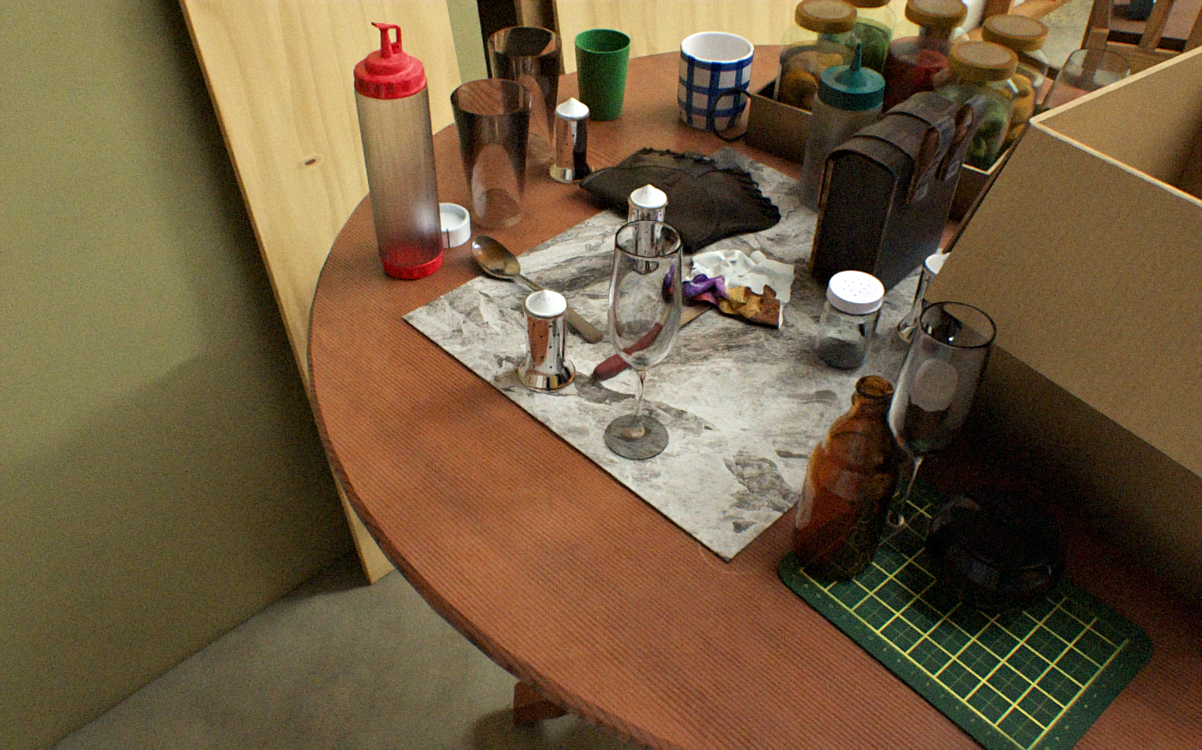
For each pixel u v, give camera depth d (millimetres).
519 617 792
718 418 957
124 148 1393
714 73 1313
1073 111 796
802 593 810
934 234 1128
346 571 1947
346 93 1530
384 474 901
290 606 1886
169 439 1610
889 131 1009
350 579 1934
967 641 780
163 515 1655
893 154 987
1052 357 748
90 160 1368
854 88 1122
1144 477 808
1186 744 724
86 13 1297
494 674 1789
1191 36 2770
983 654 772
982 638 783
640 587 816
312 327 1051
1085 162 740
